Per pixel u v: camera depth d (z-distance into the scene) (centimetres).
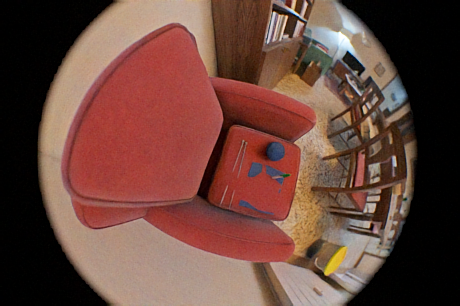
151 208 26.9
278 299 14.8
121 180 10.8
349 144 93.9
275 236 27.6
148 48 8.5
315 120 35.4
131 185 12.6
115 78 6.7
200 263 32.5
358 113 54.4
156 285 10.5
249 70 48.9
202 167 36.3
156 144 16.2
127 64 7.2
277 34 32.2
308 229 72.2
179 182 25.2
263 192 42.8
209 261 37.0
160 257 22.9
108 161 8.6
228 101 41.2
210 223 29.5
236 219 35.9
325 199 78.8
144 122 13.1
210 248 23.7
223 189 44.0
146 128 13.7
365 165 31.0
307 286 18.6
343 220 68.3
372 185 20.3
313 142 94.5
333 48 92.2
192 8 14.4
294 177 45.3
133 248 17.7
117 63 5.9
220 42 39.2
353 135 82.0
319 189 71.3
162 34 9.0
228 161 46.9
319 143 94.2
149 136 14.6
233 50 41.2
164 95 14.9
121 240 16.2
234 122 57.0
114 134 9.0
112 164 9.3
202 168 36.6
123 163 10.9
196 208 36.9
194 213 32.0
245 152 47.6
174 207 30.8
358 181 38.3
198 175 34.5
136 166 13.1
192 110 22.1
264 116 43.1
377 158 20.3
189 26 23.2
